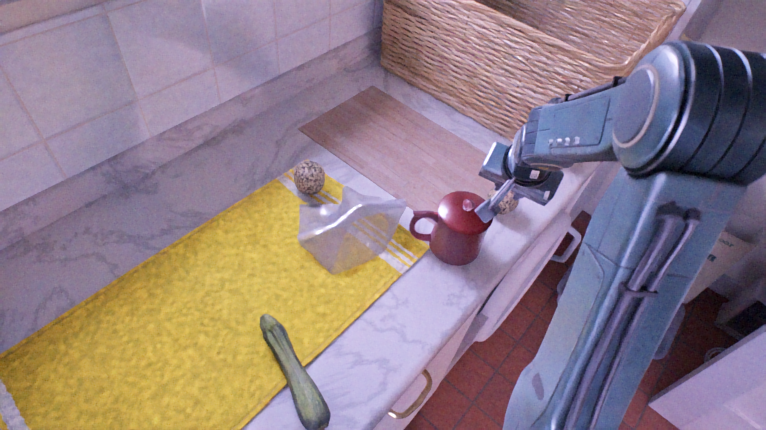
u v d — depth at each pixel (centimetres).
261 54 92.6
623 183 29.1
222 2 79.5
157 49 75.3
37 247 74.2
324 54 106.2
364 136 98.1
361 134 98.4
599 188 204.1
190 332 67.1
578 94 41.8
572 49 80.2
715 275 173.5
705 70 23.4
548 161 49.8
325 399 63.2
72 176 76.4
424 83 108.4
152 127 82.9
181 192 84.2
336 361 66.7
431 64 104.3
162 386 62.0
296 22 94.9
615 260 28.7
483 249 82.1
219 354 65.4
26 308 67.6
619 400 32.8
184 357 64.7
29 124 67.0
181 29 76.6
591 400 33.0
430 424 150.3
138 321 67.4
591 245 32.3
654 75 25.2
